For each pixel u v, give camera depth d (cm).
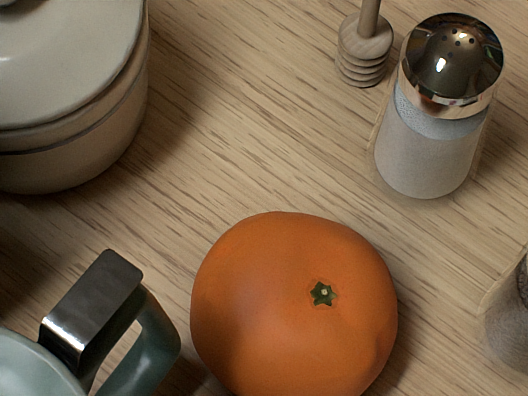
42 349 30.4
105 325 32.4
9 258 44.6
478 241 45.0
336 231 40.8
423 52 38.3
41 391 30.3
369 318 39.5
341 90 47.4
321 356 38.7
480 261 44.7
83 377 32.2
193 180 45.9
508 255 44.8
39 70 39.2
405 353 43.4
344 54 45.8
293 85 47.4
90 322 31.0
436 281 44.4
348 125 46.8
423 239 45.0
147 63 45.5
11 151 40.6
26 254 44.7
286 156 46.3
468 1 48.9
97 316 31.0
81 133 40.9
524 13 48.7
